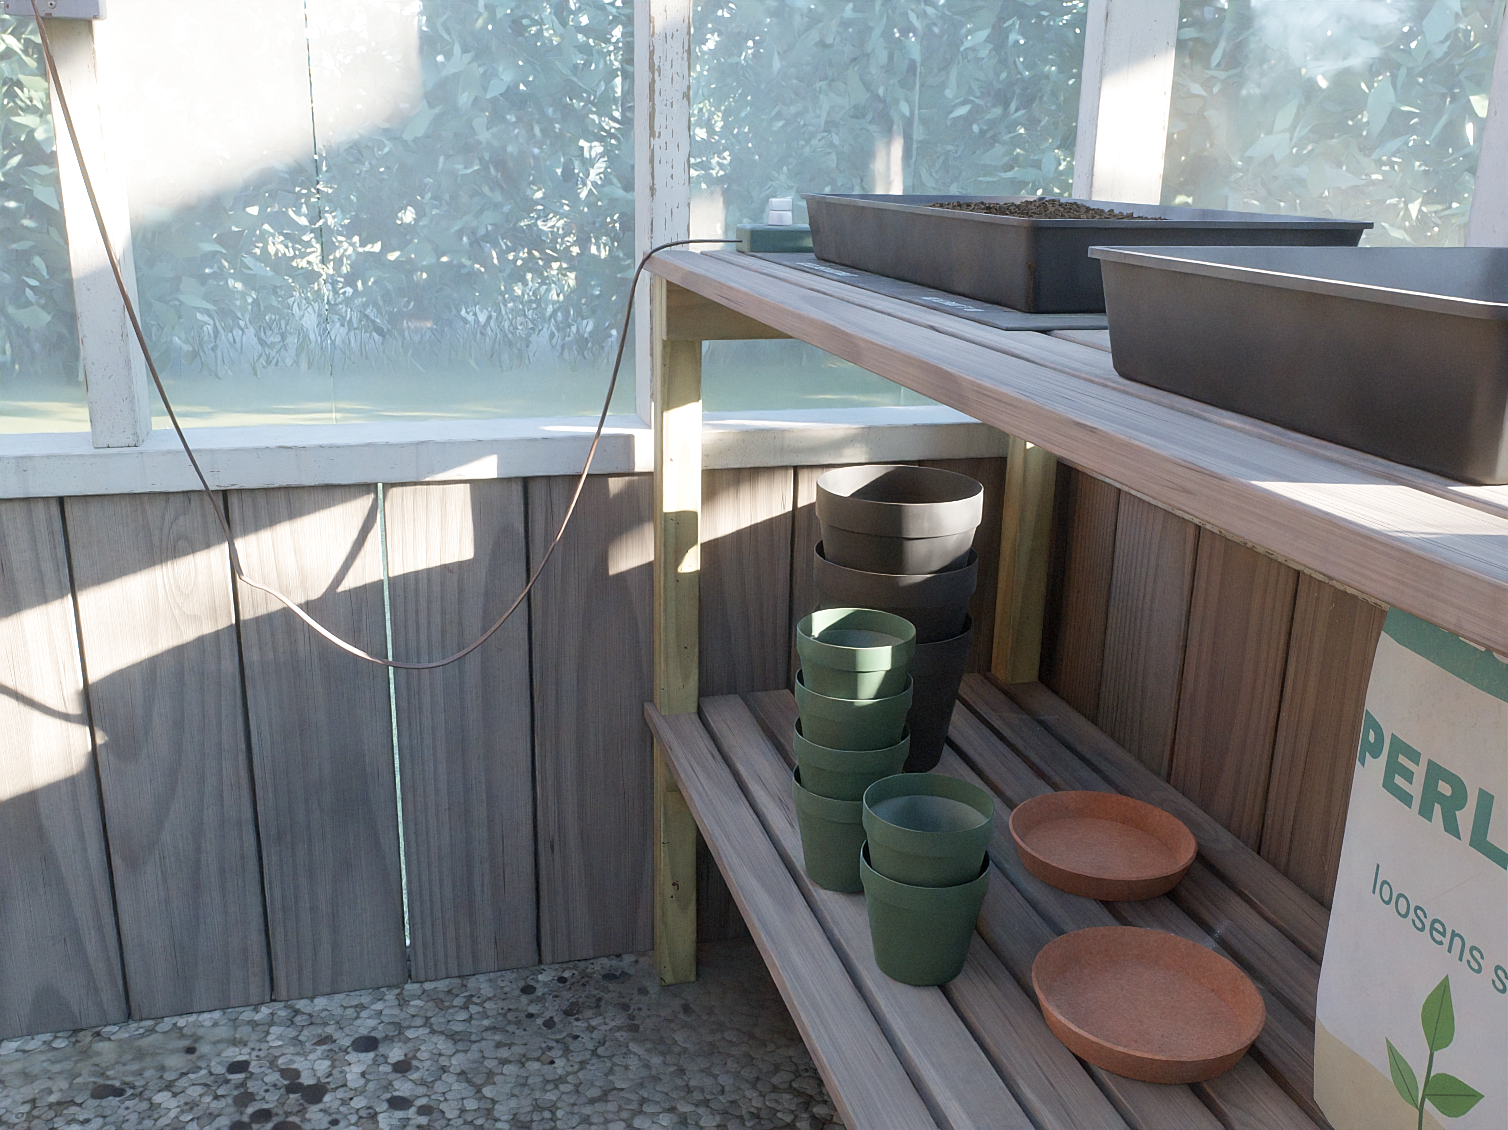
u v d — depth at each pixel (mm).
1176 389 545
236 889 1375
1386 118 4125
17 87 5024
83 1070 1314
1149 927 1011
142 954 1368
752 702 1413
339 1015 1405
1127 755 1303
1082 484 1418
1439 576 331
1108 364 627
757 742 1313
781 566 1437
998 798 1209
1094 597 1407
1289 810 1118
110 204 1172
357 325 6573
